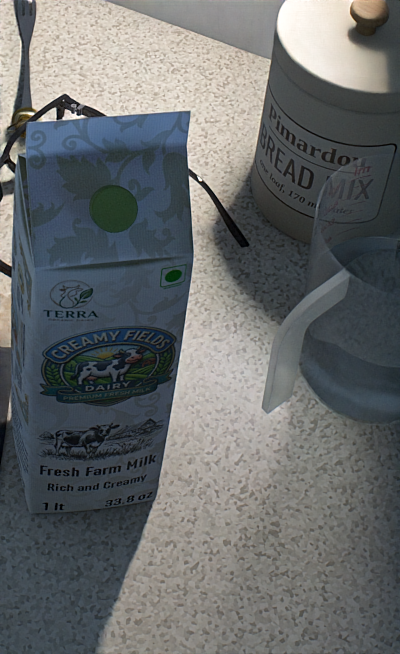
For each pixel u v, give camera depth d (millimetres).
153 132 560
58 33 990
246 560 690
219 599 673
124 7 1022
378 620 667
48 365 604
